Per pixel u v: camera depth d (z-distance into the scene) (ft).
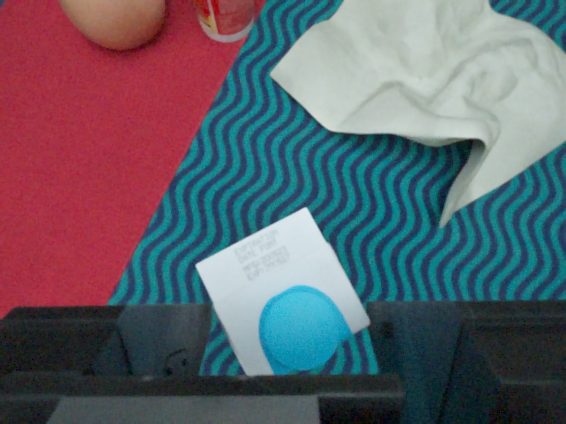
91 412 0.182
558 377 0.206
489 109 1.019
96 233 0.974
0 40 1.090
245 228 0.994
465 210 1.013
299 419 0.175
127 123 1.040
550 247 0.994
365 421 0.195
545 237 1.000
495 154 1.033
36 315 0.255
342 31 1.118
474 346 0.232
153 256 0.975
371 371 0.922
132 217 0.984
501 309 0.248
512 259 0.986
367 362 0.927
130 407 0.184
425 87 1.078
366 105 0.989
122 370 0.258
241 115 1.063
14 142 1.024
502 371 0.211
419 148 1.049
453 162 1.042
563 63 1.036
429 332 0.302
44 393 0.192
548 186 1.030
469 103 0.934
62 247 0.965
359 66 1.088
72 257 0.960
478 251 0.989
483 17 1.115
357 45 1.110
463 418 0.248
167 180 1.007
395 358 0.399
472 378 0.235
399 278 0.972
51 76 1.067
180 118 1.045
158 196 0.997
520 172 1.038
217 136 1.048
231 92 1.078
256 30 1.122
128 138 1.031
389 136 1.055
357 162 1.038
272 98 1.075
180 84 1.068
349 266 0.976
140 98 1.057
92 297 0.939
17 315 0.256
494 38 1.080
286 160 1.036
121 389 0.193
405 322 0.363
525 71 0.975
